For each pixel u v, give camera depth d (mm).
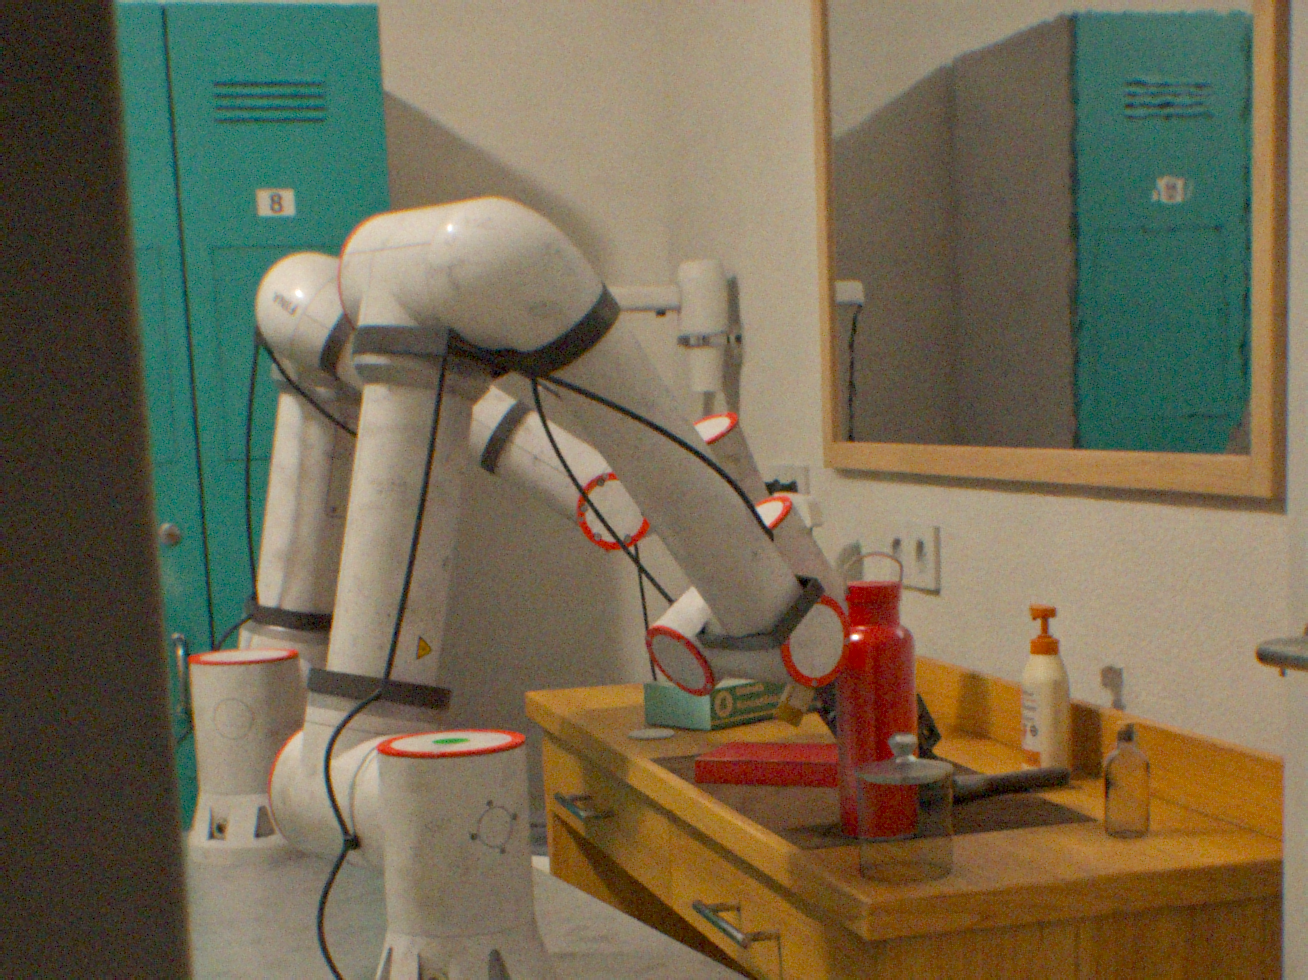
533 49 3678
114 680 373
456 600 3789
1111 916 1833
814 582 1872
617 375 1728
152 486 371
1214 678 2075
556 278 1687
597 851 3110
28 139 355
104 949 379
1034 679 2230
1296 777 1673
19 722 369
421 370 1762
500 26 3657
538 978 1710
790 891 2021
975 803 2134
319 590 2456
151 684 375
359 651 1782
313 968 1890
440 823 1664
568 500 2270
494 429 2260
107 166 359
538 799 3887
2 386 360
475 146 3677
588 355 1713
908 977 1790
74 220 359
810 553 2011
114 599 371
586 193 3741
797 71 3072
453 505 1805
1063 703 2227
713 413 3616
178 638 3152
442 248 1704
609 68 3718
